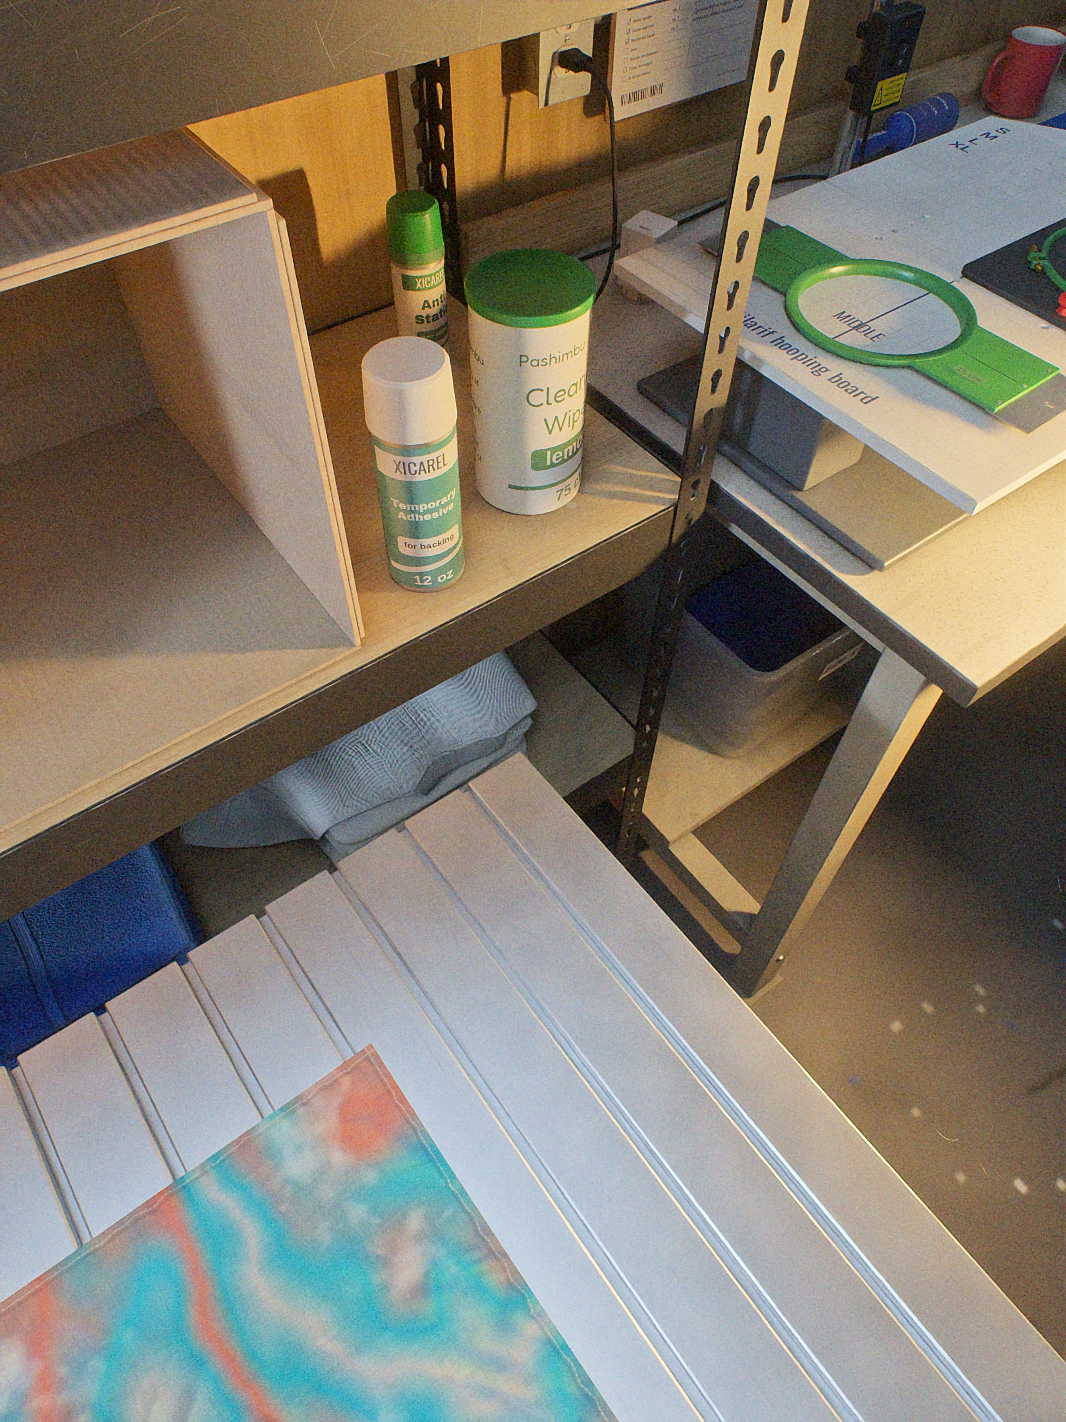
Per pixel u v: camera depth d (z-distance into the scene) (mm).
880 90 1105
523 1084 629
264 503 800
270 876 1121
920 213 1000
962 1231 1348
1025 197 1023
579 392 799
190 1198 586
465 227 1080
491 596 818
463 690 1109
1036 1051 1499
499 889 714
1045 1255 1330
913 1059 1491
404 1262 567
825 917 1633
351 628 760
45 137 400
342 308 1078
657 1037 648
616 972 688
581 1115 618
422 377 662
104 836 715
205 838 1137
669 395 983
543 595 855
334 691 765
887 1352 542
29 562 832
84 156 509
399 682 811
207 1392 528
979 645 803
